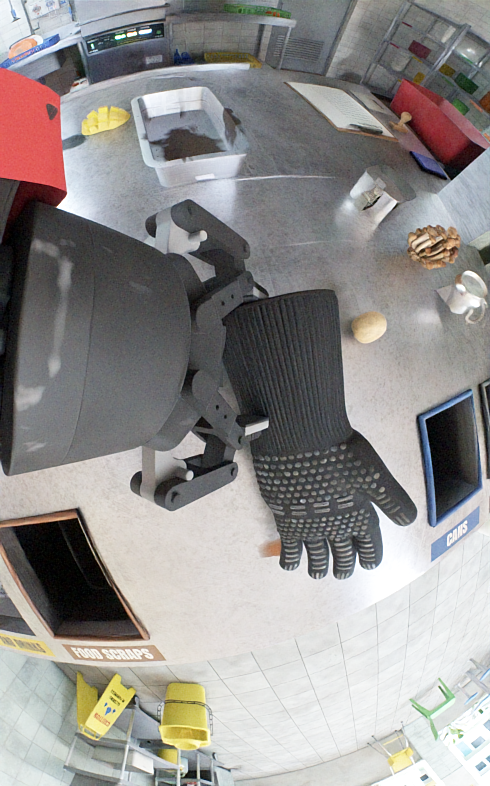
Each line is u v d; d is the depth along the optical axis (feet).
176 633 0.968
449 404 1.172
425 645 4.314
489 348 1.293
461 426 1.328
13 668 1.930
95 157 1.047
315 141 1.229
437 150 1.527
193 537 1.017
